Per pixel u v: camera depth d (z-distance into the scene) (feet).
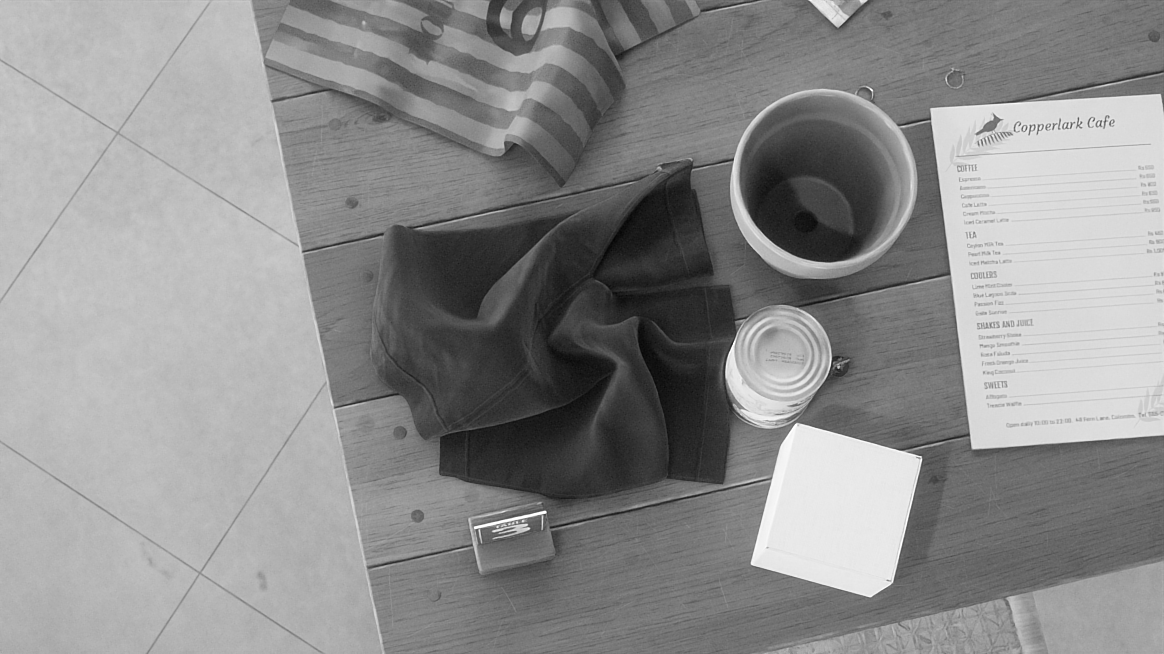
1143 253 5.059
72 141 7.683
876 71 5.153
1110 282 5.046
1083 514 4.958
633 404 4.857
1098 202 5.082
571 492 4.932
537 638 4.900
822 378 4.680
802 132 4.854
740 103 5.136
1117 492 4.967
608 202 4.997
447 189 5.093
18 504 7.440
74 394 7.512
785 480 4.657
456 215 5.083
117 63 7.738
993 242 5.062
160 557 7.408
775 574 4.929
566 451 4.954
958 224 5.070
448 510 4.953
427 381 4.934
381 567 4.930
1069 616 7.384
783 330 4.700
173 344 7.546
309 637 7.360
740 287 5.052
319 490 7.453
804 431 4.677
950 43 5.167
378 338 4.941
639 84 5.143
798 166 5.020
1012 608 5.906
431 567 4.929
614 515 4.954
